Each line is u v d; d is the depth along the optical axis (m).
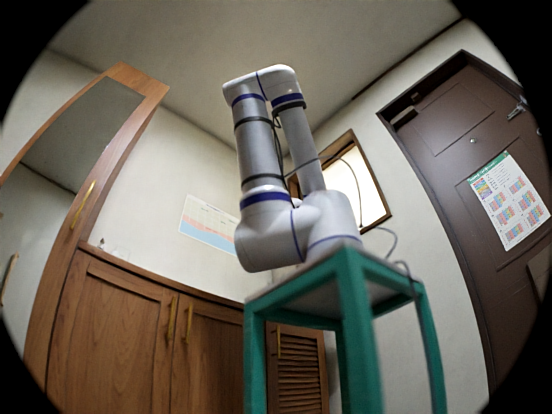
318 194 0.711
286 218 0.699
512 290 0.610
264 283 1.610
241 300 1.416
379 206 1.372
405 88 1.371
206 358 0.723
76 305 0.518
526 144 0.681
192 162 1.721
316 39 1.430
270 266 0.721
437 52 1.203
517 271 0.618
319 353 1.059
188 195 1.543
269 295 0.534
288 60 1.567
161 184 1.435
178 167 1.602
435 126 1.212
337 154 1.794
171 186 1.484
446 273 0.823
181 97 1.750
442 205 1.043
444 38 1.166
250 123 0.817
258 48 1.489
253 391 0.443
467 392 0.516
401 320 0.898
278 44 1.467
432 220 0.966
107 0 0.966
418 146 1.279
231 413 0.651
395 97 1.422
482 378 0.499
